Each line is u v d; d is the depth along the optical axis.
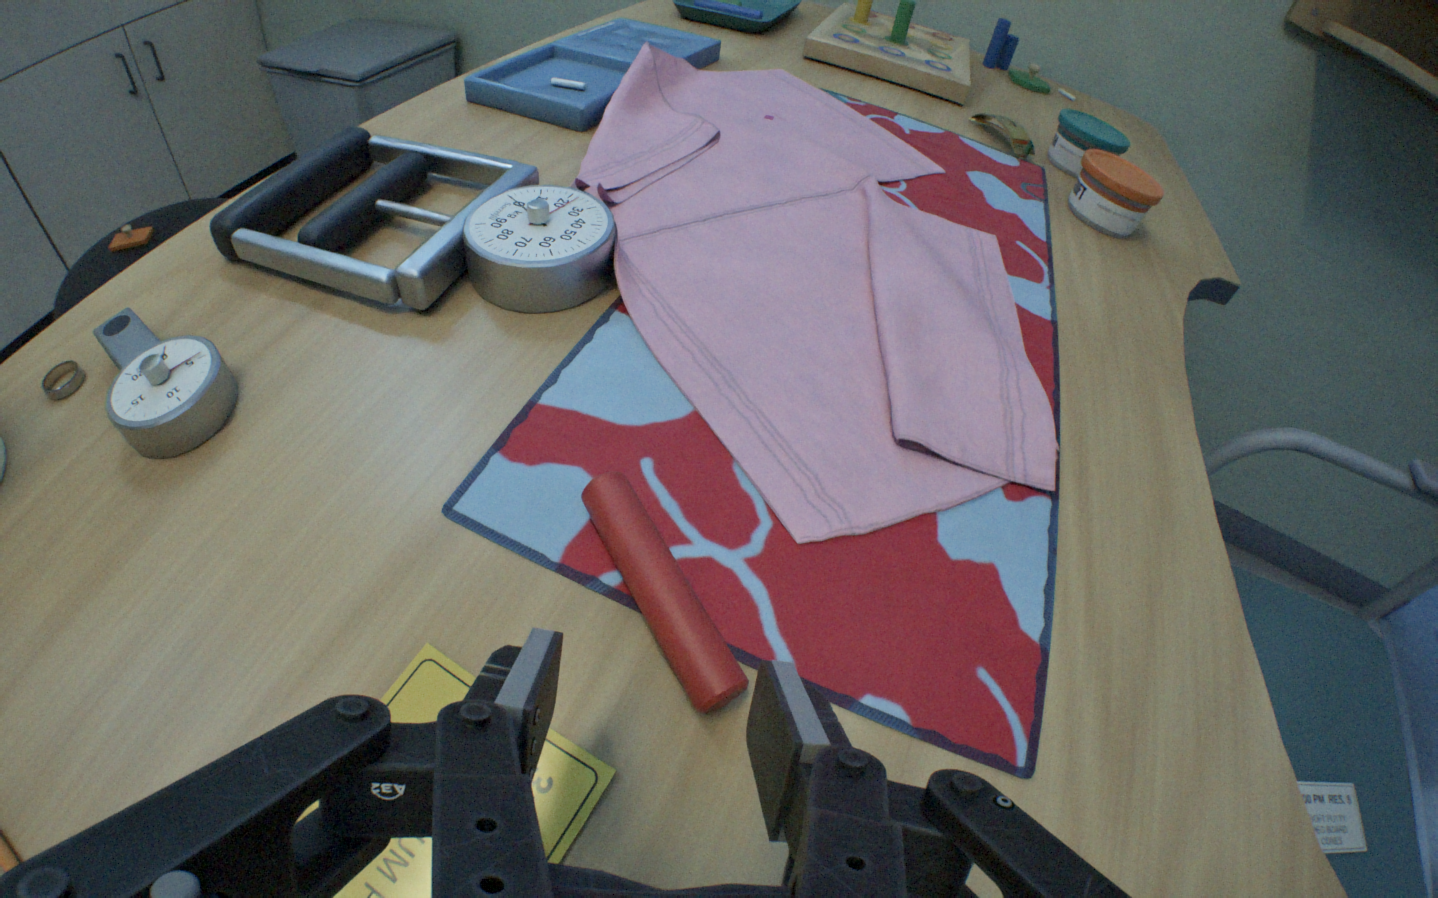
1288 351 0.867
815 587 0.221
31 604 0.173
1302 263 0.766
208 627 0.183
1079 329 0.348
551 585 0.212
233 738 0.162
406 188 0.349
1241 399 0.974
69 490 0.207
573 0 1.052
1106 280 0.395
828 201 0.401
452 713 0.088
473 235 0.291
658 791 0.172
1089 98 0.743
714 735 0.184
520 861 0.055
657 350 0.288
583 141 0.431
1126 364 0.332
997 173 0.485
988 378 0.290
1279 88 0.634
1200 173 0.777
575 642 0.200
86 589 0.182
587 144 0.429
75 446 0.221
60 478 0.210
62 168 1.065
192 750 0.157
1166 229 0.479
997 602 0.222
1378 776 0.430
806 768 0.096
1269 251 0.787
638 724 0.184
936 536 0.239
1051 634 0.215
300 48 1.084
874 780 0.086
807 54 0.620
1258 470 1.044
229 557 0.201
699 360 0.287
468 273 0.319
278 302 0.293
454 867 0.052
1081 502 0.259
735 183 0.403
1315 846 0.155
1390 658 0.993
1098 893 0.060
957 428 0.270
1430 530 0.877
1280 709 0.486
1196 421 1.056
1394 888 0.347
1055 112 0.654
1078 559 0.238
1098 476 0.270
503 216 0.304
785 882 0.085
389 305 0.297
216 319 0.281
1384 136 0.580
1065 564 0.236
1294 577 1.139
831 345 0.304
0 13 0.780
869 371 0.295
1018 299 0.358
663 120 0.458
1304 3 0.535
